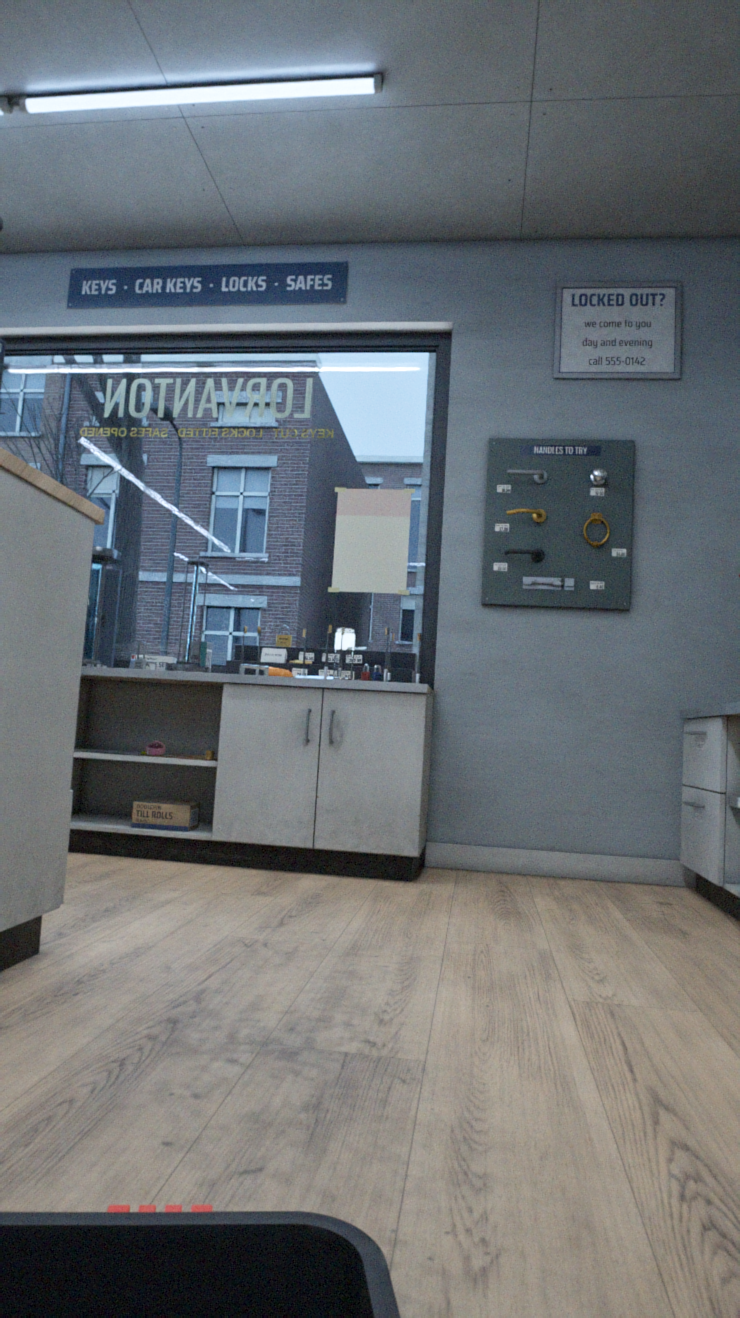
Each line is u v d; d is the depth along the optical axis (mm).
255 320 3357
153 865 2719
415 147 2759
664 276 3150
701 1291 720
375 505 3322
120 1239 330
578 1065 1231
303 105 2598
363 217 3161
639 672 3012
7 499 1427
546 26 2246
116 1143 921
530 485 3114
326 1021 1359
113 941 1764
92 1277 327
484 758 3055
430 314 3260
